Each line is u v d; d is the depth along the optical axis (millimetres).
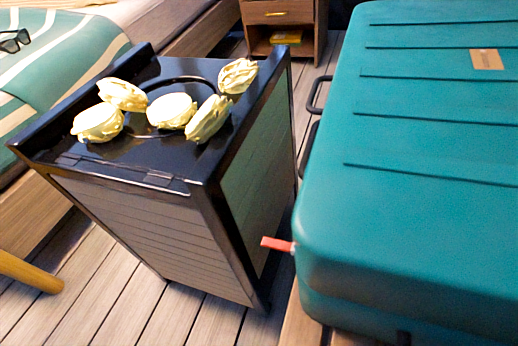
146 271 963
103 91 468
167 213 445
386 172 257
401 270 199
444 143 271
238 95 514
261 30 1879
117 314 878
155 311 869
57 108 505
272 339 778
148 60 669
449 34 409
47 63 873
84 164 445
